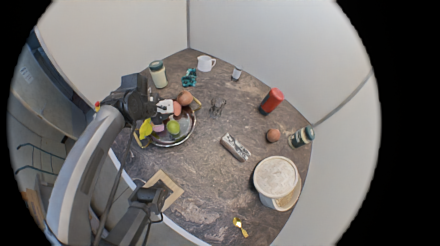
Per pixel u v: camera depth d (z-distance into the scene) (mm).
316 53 225
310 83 379
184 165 422
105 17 230
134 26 417
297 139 383
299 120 535
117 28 345
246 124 514
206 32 675
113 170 1019
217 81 661
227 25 524
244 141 471
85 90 426
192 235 270
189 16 611
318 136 405
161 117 344
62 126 614
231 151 432
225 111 549
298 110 575
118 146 448
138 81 208
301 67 373
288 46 354
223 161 430
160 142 460
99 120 112
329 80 236
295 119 537
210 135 486
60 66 187
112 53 444
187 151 450
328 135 300
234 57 713
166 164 421
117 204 814
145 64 717
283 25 274
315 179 262
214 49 774
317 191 199
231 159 433
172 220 305
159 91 614
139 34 490
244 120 525
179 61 780
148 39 572
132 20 372
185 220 308
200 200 352
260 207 316
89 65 361
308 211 168
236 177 395
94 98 519
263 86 667
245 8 338
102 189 871
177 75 686
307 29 172
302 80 421
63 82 1162
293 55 368
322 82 293
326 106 336
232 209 327
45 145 509
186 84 615
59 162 710
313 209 148
